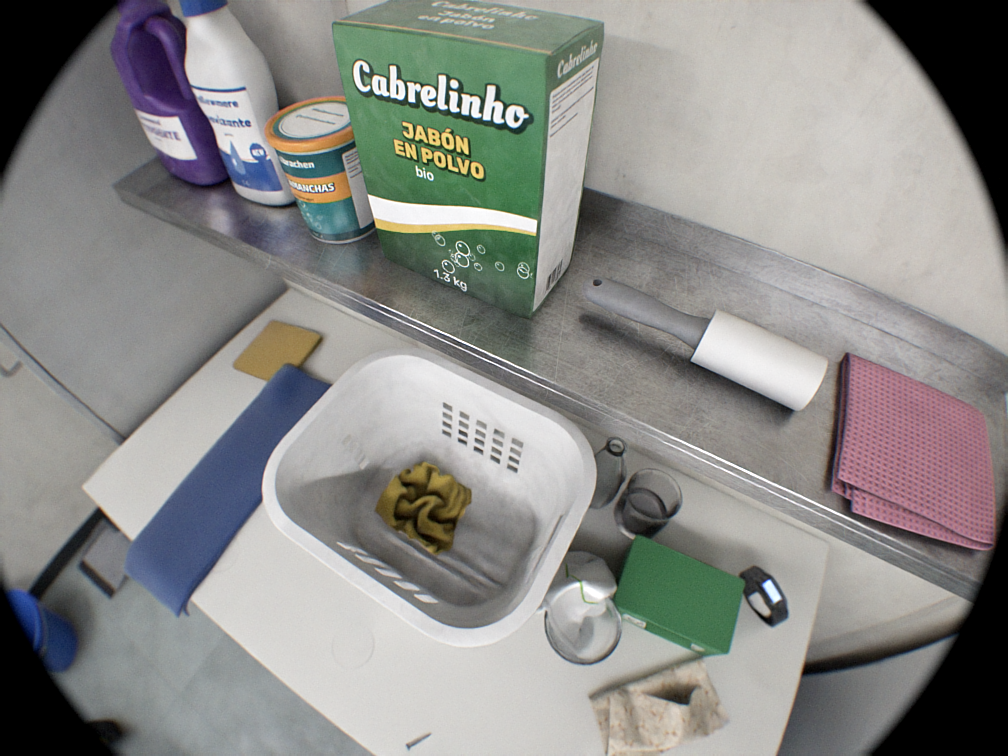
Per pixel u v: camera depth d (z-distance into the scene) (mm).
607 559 741
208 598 706
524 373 423
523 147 318
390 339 1023
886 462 344
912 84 286
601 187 512
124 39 466
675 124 420
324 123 446
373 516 785
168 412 918
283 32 568
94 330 758
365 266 505
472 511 788
